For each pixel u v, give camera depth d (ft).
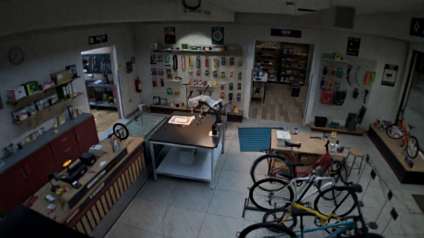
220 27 19.134
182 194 12.405
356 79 17.371
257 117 22.348
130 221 10.457
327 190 9.743
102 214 9.022
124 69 20.632
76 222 7.485
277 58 34.160
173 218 10.777
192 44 20.394
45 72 12.308
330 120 19.827
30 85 10.717
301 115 22.912
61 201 7.291
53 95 12.981
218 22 19.007
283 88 32.104
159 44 20.736
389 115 18.001
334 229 8.986
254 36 18.726
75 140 13.940
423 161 12.438
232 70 20.383
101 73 24.165
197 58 20.185
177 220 10.666
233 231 10.061
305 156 13.777
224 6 12.382
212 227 10.295
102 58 23.166
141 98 24.159
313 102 19.605
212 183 12.556
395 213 7.586
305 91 31.011
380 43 15.968
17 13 2.210
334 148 12.394
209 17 10.827
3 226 2.682
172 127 13.561
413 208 10.192
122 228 10.017
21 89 10.189
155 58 21.813
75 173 8.574
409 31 5.416
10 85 10.056
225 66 20.399
